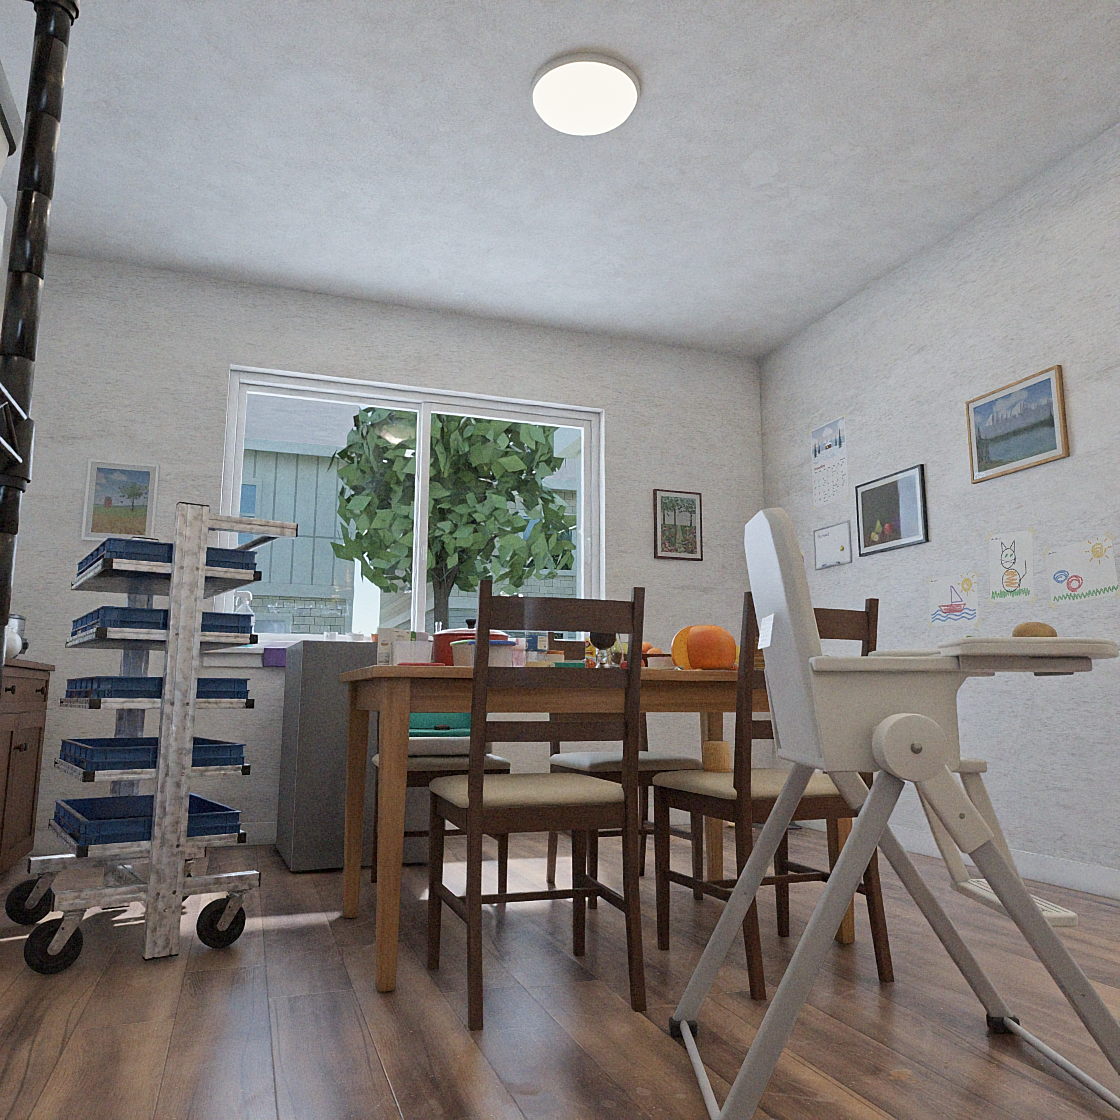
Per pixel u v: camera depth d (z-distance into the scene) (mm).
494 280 4423
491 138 3301
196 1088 1537
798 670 1549
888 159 3419
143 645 2657
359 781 2780
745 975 2178
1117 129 3201
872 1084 1564
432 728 3177
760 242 4044
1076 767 3209
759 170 3494
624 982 2121
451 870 3489
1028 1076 1600
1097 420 3210
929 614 3947
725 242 4046
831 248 4095
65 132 3276
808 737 1552
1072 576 3269
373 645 3644
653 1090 1537
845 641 4490
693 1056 1610
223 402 4330
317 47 2842
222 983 2101
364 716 2811
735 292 4542
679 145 3338
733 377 5351
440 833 2268
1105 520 3157
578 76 2893
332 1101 1490
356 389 4639
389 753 2111
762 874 1832
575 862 2368
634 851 2011
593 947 2418
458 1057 1674
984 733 3616
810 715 1522
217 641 2482
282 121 3208
